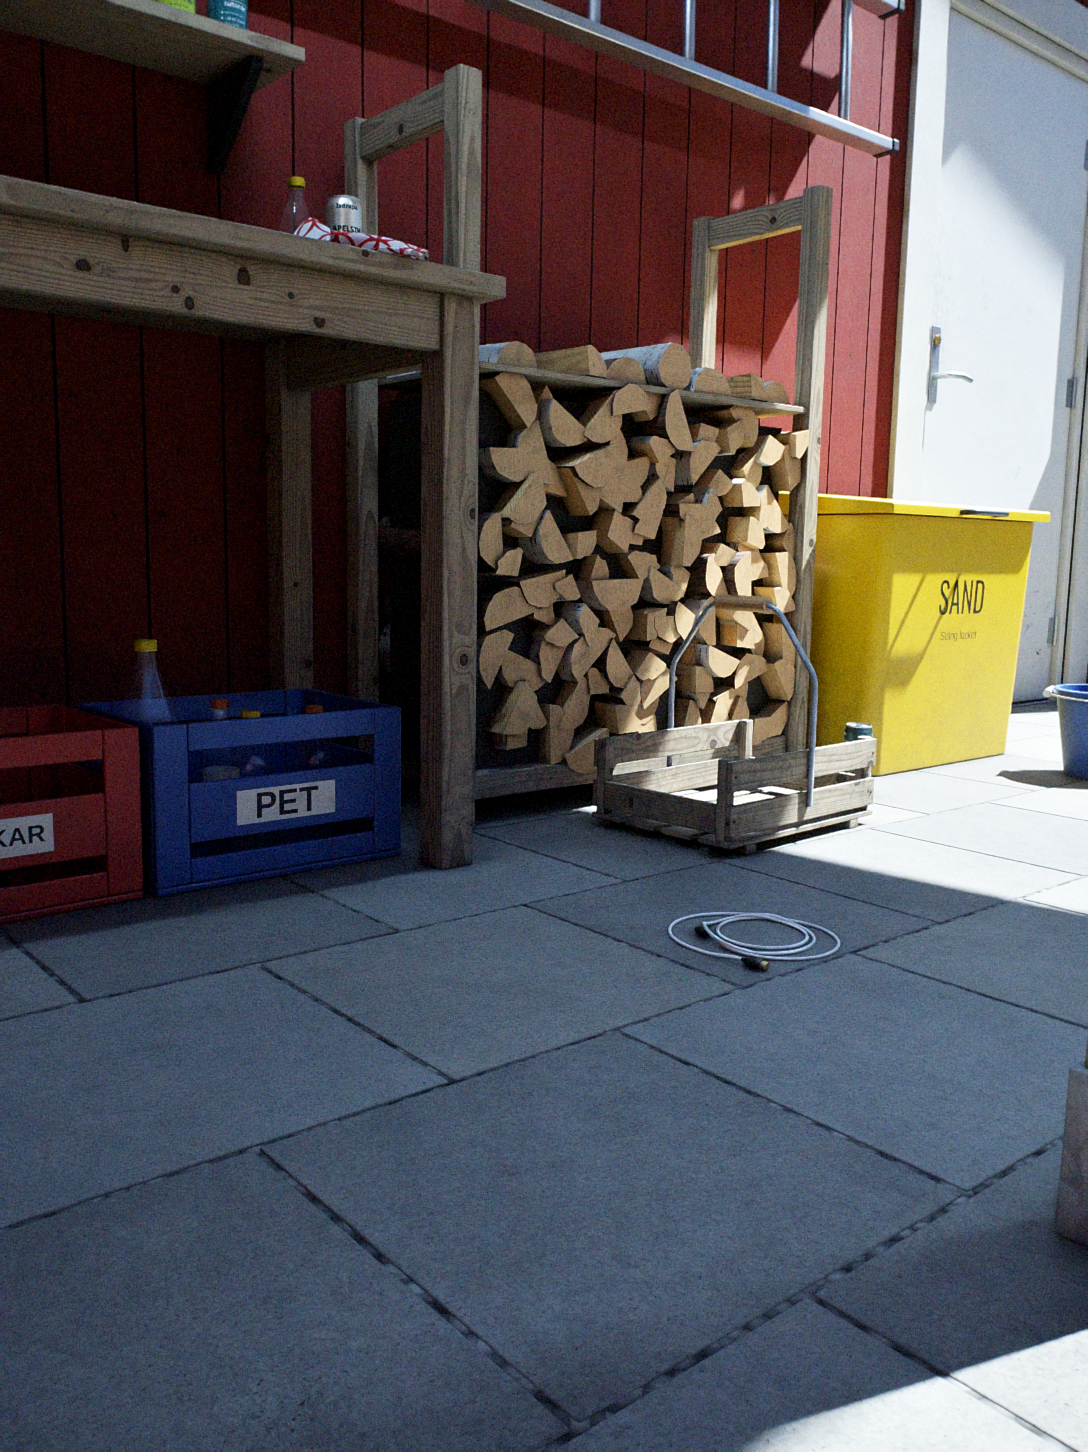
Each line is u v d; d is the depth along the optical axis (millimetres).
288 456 2115
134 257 1427
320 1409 675
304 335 2036
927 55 3248
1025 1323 762
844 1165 957
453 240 1936
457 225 1925
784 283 3025
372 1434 656
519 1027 1224
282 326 1558
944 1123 1031
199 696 1961
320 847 1806
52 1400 678
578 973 1384
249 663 2215
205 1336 735
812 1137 1002
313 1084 1084
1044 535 4044
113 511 2023
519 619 2176
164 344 2044
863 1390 698
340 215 1841
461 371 1733
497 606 2090
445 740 1795
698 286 2742
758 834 1979
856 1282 802
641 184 2688
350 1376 702
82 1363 709
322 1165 941
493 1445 650
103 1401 678
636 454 2302
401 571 2238
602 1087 1088
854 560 2613
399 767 1880
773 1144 989
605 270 2646
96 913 1579
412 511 2194
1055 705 4061
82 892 1587
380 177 2266
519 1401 684
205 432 2108
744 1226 867
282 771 2074
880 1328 755
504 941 1493
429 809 1831
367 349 1887
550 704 2231
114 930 1510
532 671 2181
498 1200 896
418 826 2111
